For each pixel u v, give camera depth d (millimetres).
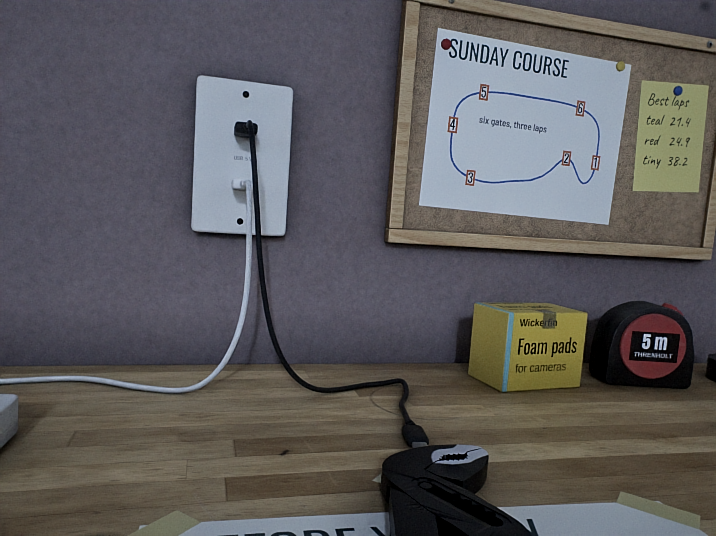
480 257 504
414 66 455
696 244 553
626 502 261
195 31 421
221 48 427
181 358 445
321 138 454
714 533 241
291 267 460
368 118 463
